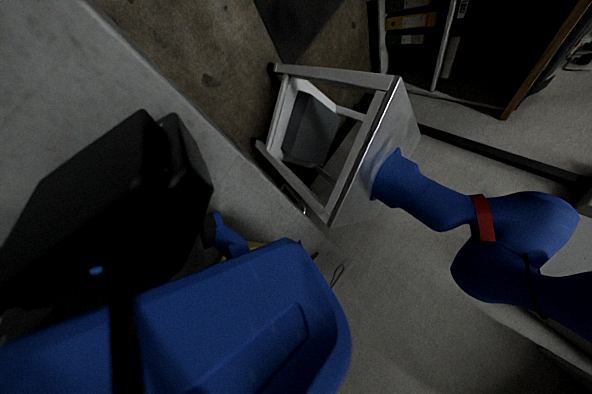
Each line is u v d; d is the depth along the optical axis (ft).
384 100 1.163
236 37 2.153
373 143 1.283
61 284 0.177
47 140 0.241
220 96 2.380
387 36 3.349
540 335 1.623
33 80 0.210
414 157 3.091
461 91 2.967
